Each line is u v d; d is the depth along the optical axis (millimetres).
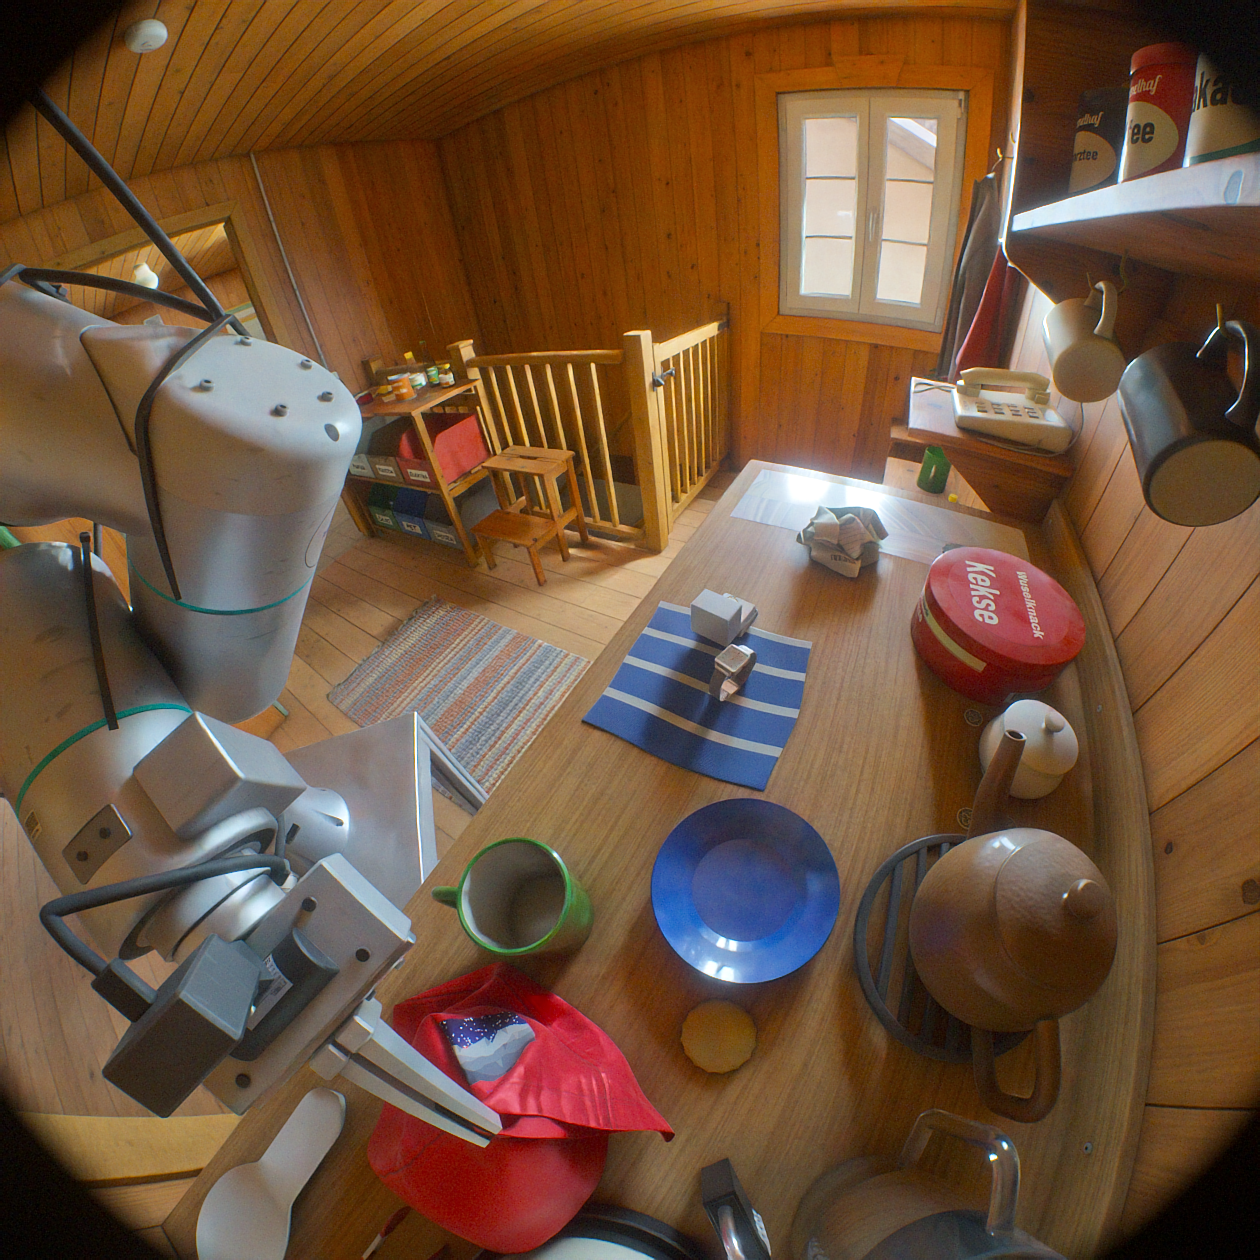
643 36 1089
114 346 94
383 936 148
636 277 2123
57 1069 484
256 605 170
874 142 1192
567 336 2585
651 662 508
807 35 974
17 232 557
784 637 511
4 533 596
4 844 1068
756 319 1999
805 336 1939
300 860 458
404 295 2249
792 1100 206
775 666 483
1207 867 158
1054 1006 139
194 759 121
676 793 393
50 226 656
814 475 786
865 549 589
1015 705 329
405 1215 149
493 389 1928
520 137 1754
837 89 1101
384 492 2571
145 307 2544
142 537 124
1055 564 535
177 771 117
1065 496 561
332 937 139
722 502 742
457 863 359
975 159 1039
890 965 249
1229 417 118
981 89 839
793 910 301
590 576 2078
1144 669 301
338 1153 176
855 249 1546
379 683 1721
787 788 382
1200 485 145
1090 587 427
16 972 664
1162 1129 82
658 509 1981
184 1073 57
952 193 1194
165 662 164
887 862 304
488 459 2131
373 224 1880
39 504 94
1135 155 137
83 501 101
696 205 1719
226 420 113
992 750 327
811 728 423
